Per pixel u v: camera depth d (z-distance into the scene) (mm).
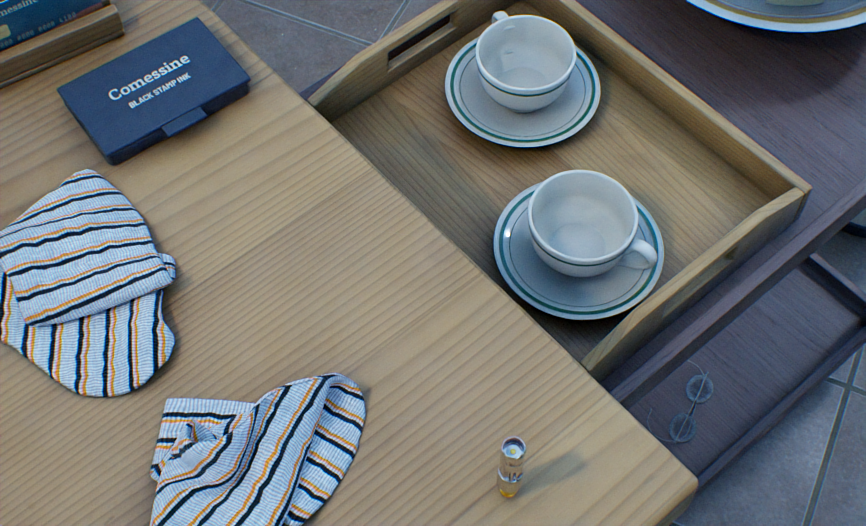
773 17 1095
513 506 669
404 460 685
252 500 648
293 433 667
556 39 1090
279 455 657
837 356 1594
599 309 974
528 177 1069
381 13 2140
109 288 723
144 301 727
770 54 1160
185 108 805
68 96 811
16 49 824
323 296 744
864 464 1670
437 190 1062
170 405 699
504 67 1112
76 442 691
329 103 1082
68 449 689
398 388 709
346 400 699
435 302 741
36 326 723
